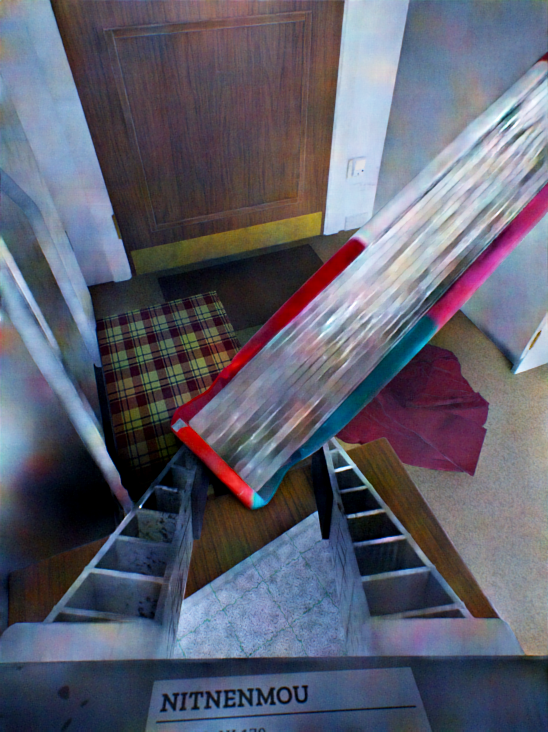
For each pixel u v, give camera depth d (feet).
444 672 0.205
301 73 5.211
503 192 0.358
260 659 0.209
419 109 5.340
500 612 3.538
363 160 6.225
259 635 1.369
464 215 0.349
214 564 1.516
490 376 5.125
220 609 1.415
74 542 2.505
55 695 0.191
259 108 5.309
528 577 3.709
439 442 4.403
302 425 0.293
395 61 5.566
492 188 0.358
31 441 2.273
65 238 5.107
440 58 4.830
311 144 5.865
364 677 0.201
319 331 0.311
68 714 0.185
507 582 3.683
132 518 0.370
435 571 0.329
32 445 2.271
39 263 3.278
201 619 1.397
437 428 4.554
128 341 2.426
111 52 4.413
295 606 1.422
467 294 0.323
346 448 4.497
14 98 4.441
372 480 1.721
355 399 0.289
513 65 4.052
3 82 4.040
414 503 1.661
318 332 0.311
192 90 4.918
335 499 0.399
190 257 6.380
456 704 0.193
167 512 0.413
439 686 0.200
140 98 4.790
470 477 4.295
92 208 5.399
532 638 3.425
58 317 3.395
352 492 0.410
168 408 2.135
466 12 4.373
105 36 4.313
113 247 5.844
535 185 0.362
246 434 0.288
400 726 0.184
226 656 1.334
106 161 5.098
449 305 0.315
